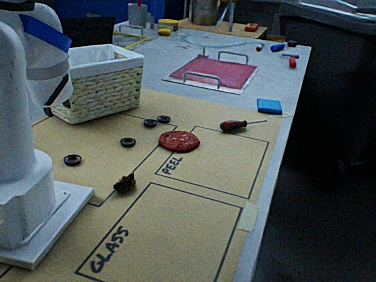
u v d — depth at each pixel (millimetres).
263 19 3860
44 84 604
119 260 520
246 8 3872
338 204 2270
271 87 1284
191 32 2050
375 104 2167
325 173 2347
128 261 519
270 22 3849
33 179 520
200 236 576
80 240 548
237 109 1071
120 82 942
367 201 2326
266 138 912
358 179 2557
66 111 883
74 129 870
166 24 1997
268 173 765
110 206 624
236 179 732
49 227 546
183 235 575
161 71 1350
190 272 511
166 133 860
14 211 492
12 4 482
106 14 3627
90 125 896
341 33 2035
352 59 1999
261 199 680
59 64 594
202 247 555
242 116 1027
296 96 1219
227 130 928
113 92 937
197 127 937
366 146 2502
